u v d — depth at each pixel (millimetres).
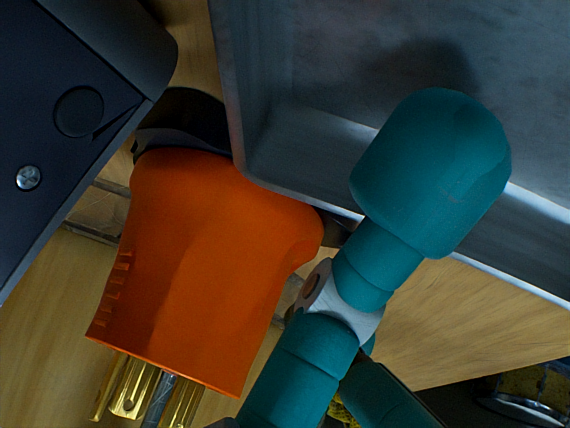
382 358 387
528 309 176
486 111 71
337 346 93
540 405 1453
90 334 154
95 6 88
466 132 71
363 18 81
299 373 94
